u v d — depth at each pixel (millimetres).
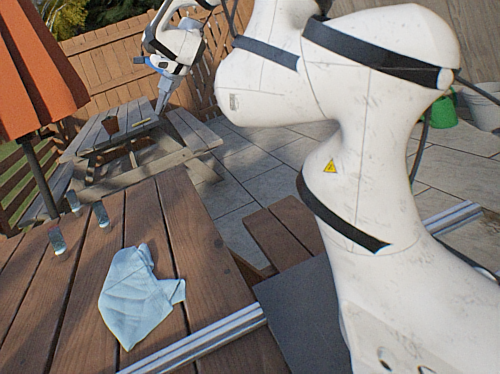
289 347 390
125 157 4188
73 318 602
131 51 4124
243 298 512
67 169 2915
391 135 290
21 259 901
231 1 4392
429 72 264
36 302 689
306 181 358
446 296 293
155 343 489
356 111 295
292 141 2826
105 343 522
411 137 2187
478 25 2074
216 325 459
